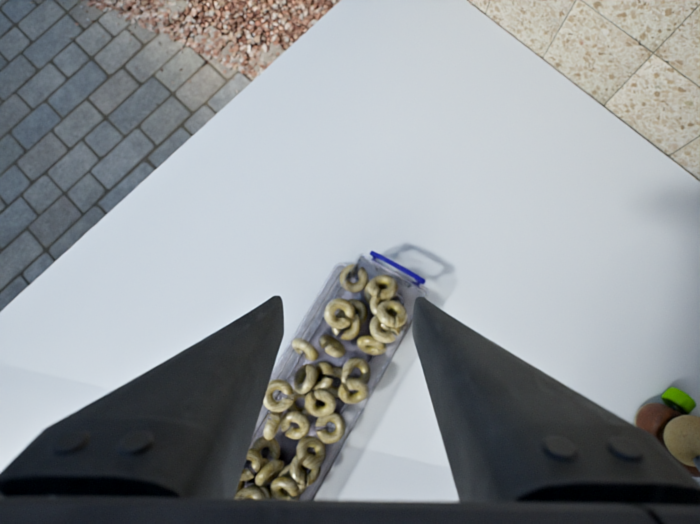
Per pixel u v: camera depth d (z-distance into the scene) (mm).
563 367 520
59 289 583
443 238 559
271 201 585
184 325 562
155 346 560
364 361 511
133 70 1600
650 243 539
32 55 1642
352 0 632
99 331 569
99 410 70
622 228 545
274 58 1560
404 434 519
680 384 508
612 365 517
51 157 1556
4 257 1498
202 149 606
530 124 579
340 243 567
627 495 57
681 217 543
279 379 486
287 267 567
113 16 1647
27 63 1635
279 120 606
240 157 600
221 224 584
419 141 585
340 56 617
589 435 65
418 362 533
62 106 1592
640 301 528
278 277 565
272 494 484
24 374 565
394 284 505
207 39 1599
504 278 544
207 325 560
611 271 537
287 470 495
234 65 1566
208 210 589
